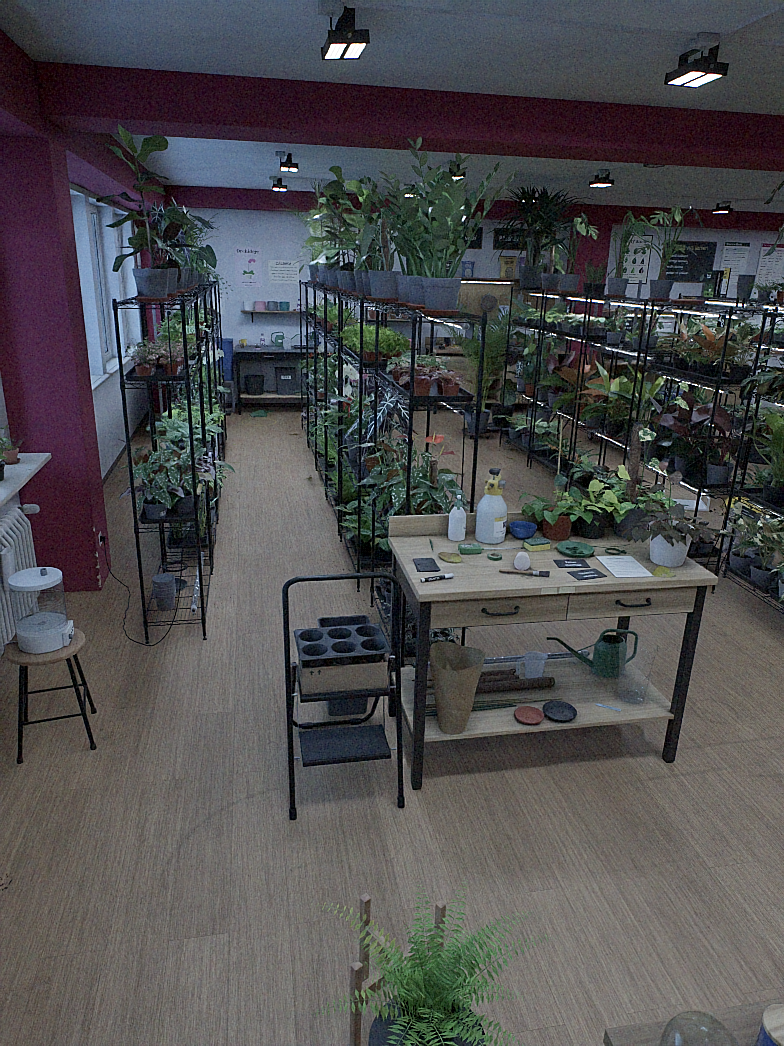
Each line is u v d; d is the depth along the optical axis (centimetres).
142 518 388.1
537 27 286.9
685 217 1051.4
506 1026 202.2
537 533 322.4
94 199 688.7
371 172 742.4
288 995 209.1
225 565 504.8
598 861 259.7
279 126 383.8
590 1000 210.0
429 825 274.3
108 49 332.8
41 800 281.6
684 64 319.9
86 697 348.6
